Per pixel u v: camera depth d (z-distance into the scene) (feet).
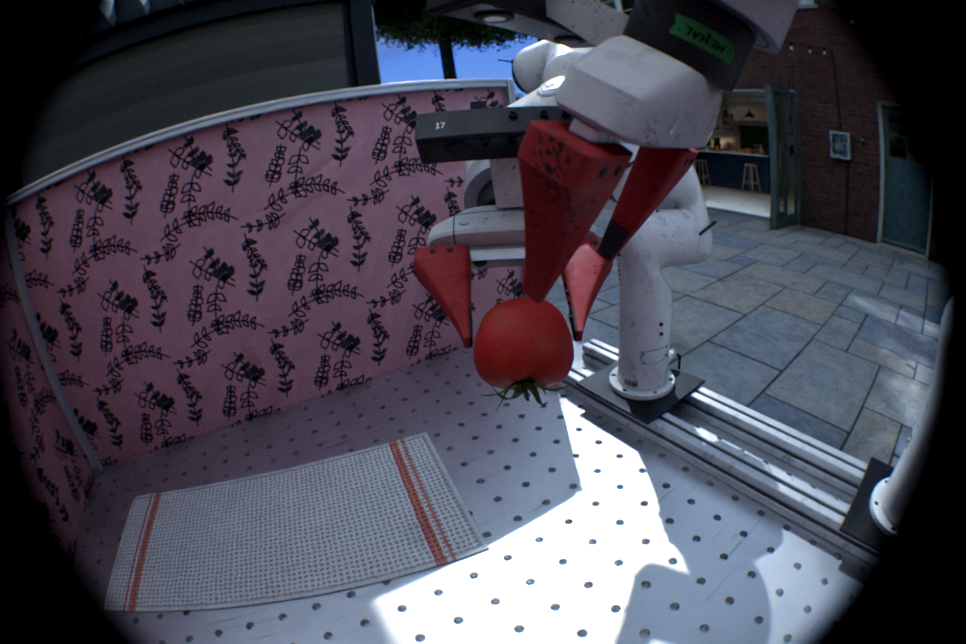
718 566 1.313
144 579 1.349
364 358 3.154
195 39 4.984
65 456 1.744
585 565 1.506
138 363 2.265
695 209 2.030
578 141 0.411
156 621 1.140
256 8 5.198
